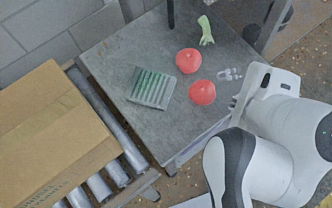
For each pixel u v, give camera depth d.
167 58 0.980
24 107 0.732
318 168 0.385
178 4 1.056
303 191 0.411
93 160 0.754
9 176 0.672
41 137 0.701
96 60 0.991
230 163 0.385
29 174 0.671
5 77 1.276
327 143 0.367
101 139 0.692
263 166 0.395
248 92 0.592
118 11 1.406
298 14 1.394
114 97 0.939
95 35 1.436
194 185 1.429
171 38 1.007
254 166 0.390
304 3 1.414
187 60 0.910
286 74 0.511
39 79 0.758
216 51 0.979
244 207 0.358
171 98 0.927
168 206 1.400
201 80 0.891
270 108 0.468
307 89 1.577
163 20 1.035
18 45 1.185
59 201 0.846
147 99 0.898
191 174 1.448
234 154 0.387
